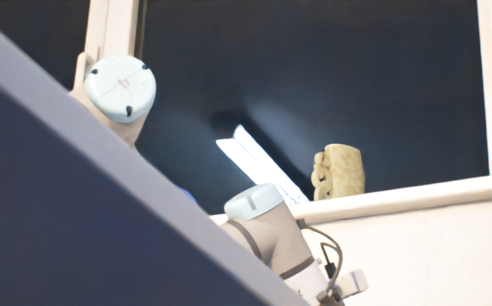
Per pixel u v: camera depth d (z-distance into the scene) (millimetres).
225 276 644
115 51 2161
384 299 1490
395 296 1485
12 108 470
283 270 1183
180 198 595
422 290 1473
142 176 559
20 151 506
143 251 613
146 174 563
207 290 667
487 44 1838
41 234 596
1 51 459
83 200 553
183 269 636
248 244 1163
